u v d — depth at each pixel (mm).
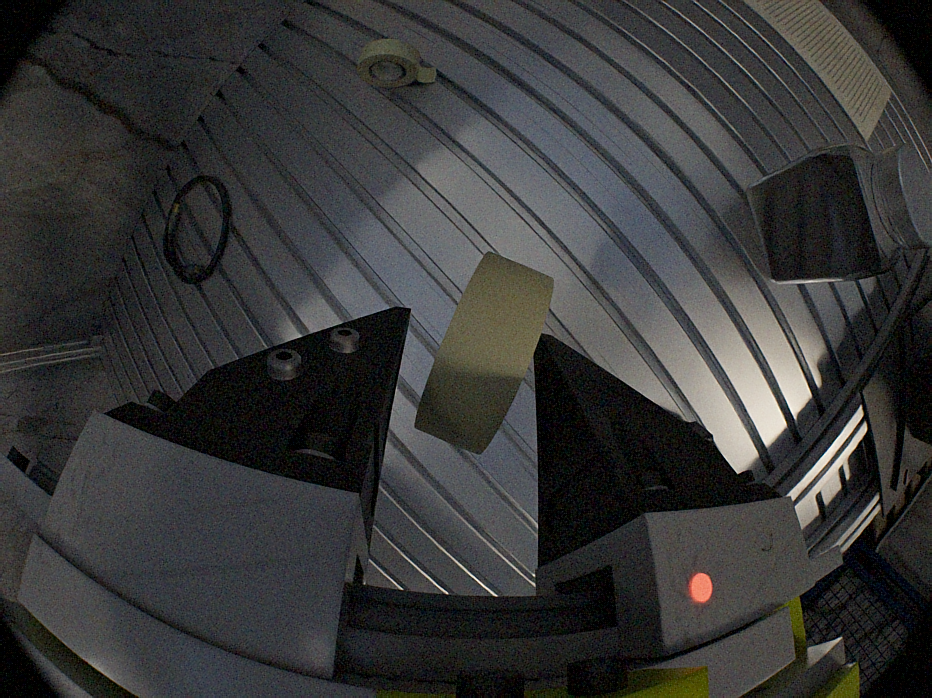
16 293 195
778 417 241
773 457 245
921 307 138
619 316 272
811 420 232
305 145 289
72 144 171
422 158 272
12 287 184
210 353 351
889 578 479
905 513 601
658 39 213
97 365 402
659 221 245
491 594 316
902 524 582
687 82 217
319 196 293
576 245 260
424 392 79
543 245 265
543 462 79
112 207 291
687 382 256
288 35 275
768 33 175
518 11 233
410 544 323
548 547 65
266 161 299
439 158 270
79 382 350
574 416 68
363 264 306
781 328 233
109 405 392
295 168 294
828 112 177
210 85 284
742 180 222
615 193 248
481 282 79
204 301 336
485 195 267
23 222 161
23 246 177
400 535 323
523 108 251
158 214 340
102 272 345
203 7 178
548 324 284
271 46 281
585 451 60
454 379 76
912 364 147
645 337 259
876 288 194
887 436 170
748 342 251
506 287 79
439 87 260
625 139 239
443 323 287
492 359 75
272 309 316
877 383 171
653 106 229
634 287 256
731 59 200
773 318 233
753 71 194
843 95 161
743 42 189
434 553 319
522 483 293
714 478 51
